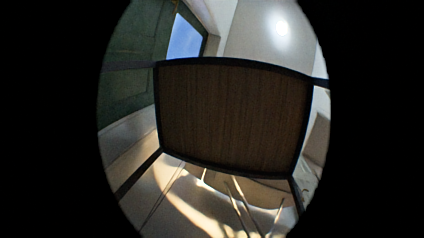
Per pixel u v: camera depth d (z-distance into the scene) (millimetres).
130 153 416
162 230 358
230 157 483
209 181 676
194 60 398
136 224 293
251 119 418
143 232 285
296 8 1313
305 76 289
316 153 1885
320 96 1220
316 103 1338
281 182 537
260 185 565
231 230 491
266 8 1600
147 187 513
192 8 830
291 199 543
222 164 504
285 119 375
